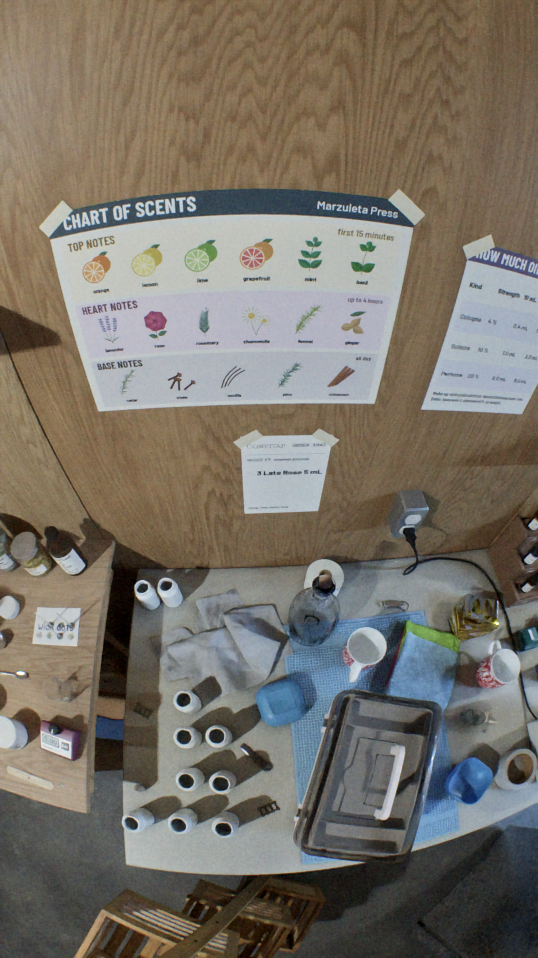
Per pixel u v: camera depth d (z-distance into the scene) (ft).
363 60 0.641
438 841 1.513
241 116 0.819
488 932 1.014
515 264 1.213
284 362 1.603
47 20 0.332
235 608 2.780
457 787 1.776
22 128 0.682
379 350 1.572
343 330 1.492
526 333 1.478
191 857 1.488
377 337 1.521
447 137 0.843
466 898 1.839
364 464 2.155
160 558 2.868
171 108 0.767
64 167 0.856
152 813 1.691
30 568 2.236
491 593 2.848
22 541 2.217
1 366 1.444
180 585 2.891
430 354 1.593
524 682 2.280
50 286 1.207
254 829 1.671
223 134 0.867
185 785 1.833
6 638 2.014
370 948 1.682
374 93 0.743
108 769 2.187
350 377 1.681
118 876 2.438
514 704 2.169
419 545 2.984
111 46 0.522
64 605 2.242
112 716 3.452
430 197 1.041
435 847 2.805
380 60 0.633
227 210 1.085
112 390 1.639
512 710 2.138
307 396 1.755
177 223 1.103
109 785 3.382
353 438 1.989
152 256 1.188
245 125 0.847
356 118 0.826
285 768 1.984
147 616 2.695
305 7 0.471
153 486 2.190
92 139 0.801
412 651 2.474
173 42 0.560
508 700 2.200
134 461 2.017
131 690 2.293
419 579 2.964
